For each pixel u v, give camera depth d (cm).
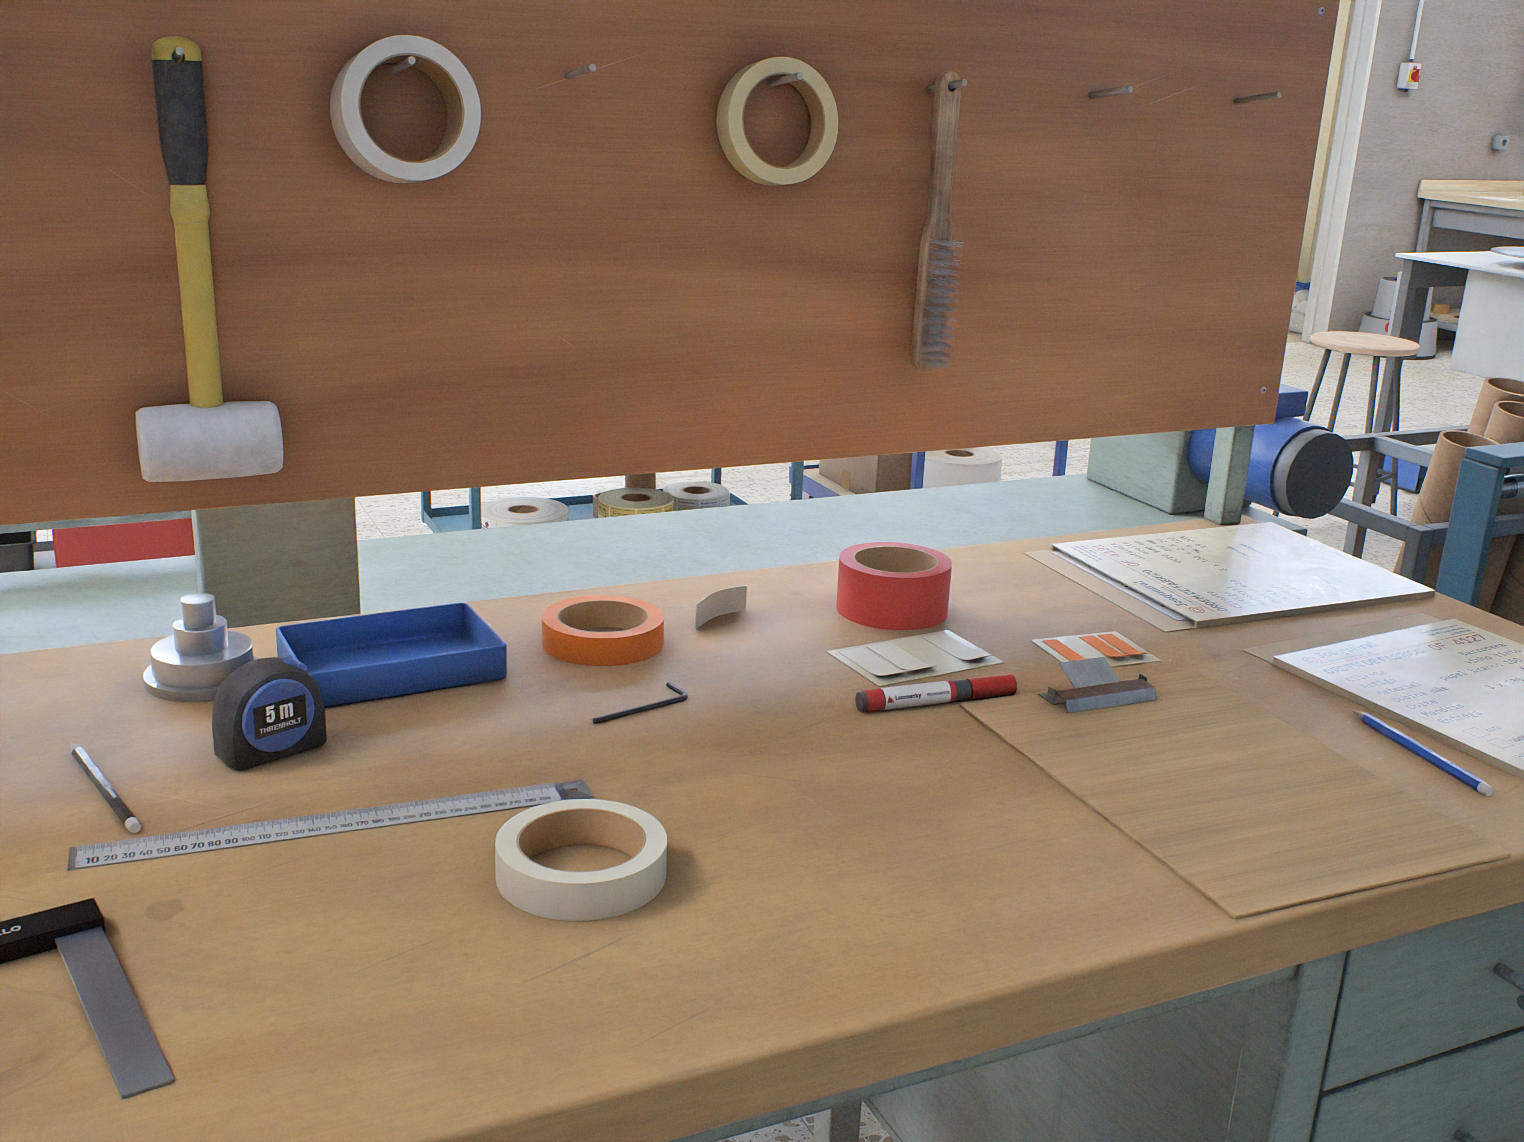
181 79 104.9
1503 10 814.8
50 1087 71.3
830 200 134.3
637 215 127.0
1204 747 112.4
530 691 117.7
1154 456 210.8
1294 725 117.7
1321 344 472.1
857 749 110.2
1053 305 148.3
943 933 87.3
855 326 139.4
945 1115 152.0
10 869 89.6
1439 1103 109.8
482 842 95.0
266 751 103.4
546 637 125.1
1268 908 90.9
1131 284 151.6
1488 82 826.6
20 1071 72.3
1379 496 533.1
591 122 122.9
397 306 120.8
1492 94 830.6
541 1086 72.9
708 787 103.5
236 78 110.5
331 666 120.0
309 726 105.4
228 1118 69.8
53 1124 68.9
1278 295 160.4
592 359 129.4
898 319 141.2
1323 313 830.8
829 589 143.6
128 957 81.6
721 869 93.1
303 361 119.0
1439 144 825.4
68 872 89.6
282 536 146.1
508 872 87.8
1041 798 104.0
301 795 99.9
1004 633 134.3
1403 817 102.9
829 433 141.9
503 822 97.6
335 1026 76.6
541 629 130.5
